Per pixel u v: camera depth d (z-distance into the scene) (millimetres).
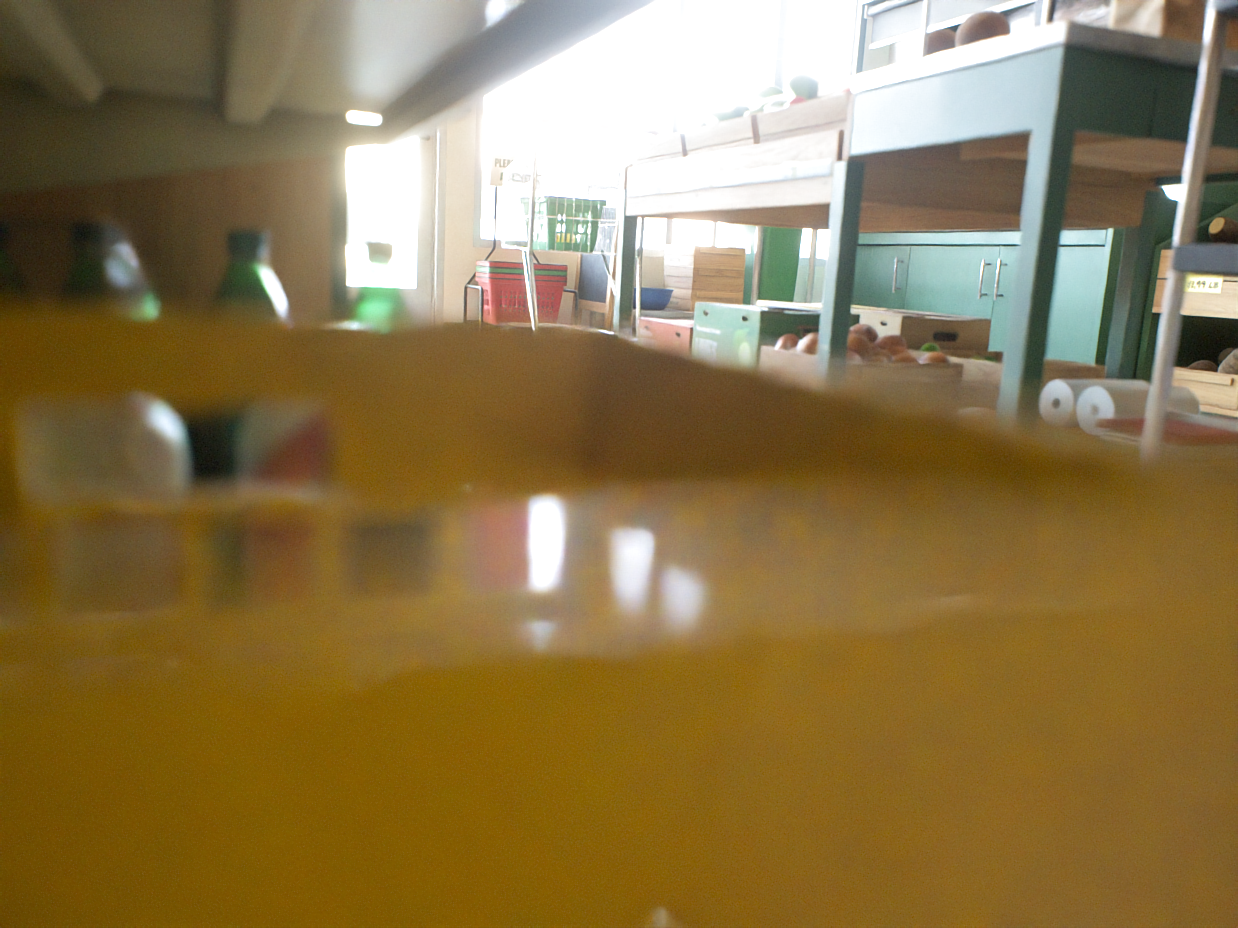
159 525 648
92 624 67
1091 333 3877
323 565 392
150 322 354
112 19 714
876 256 5128
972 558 93
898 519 235
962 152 2004
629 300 3214
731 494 311
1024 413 201
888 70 1898
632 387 384
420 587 76
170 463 650
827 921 92
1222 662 105
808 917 92
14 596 611
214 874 71
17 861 66
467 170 5348
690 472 338
